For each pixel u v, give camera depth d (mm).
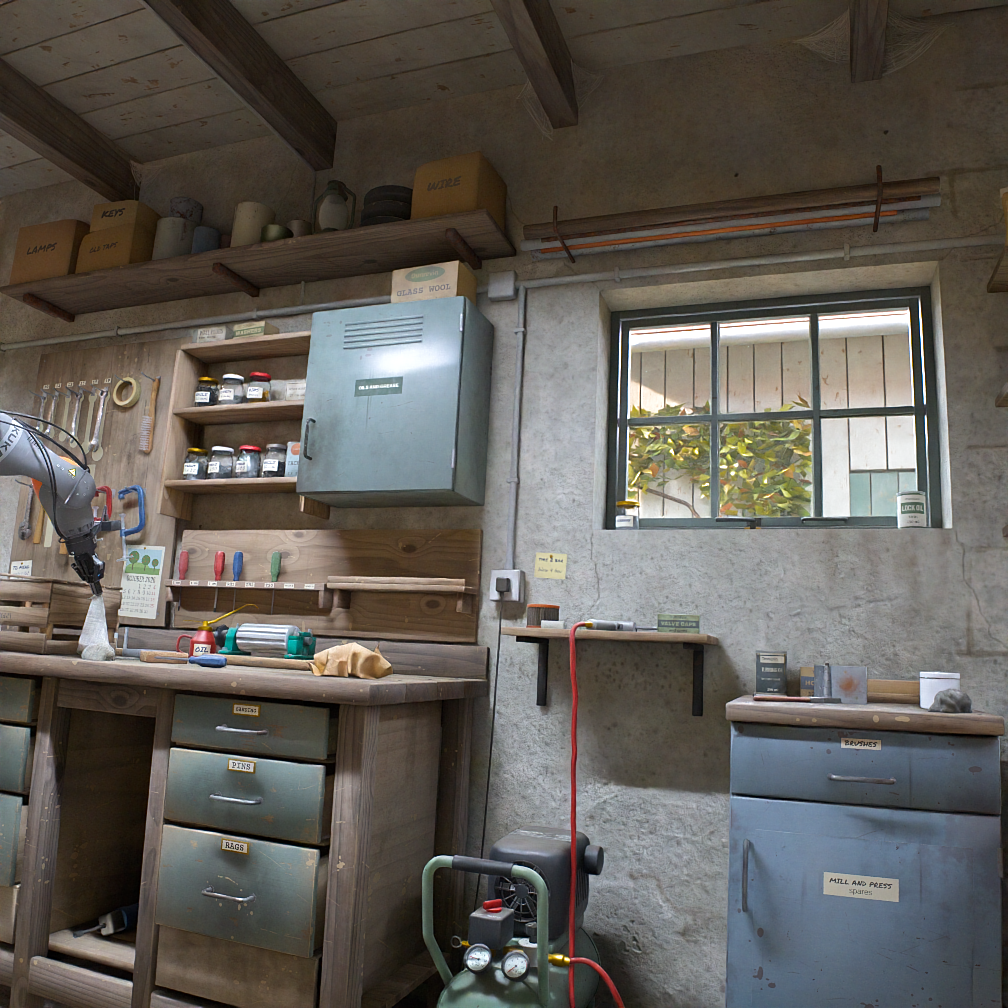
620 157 2469
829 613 2051
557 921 1761
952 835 1451
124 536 2764
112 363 2983
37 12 2363
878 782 1476
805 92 2307
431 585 2301
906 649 1976
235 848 1763
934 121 2169
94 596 2201
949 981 1408
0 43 2496
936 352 2179
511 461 2391
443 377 2270
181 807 1829
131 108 2822
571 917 1766
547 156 2555
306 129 2685
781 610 2091
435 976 2133
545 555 2329
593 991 1891
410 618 2410
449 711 2250
